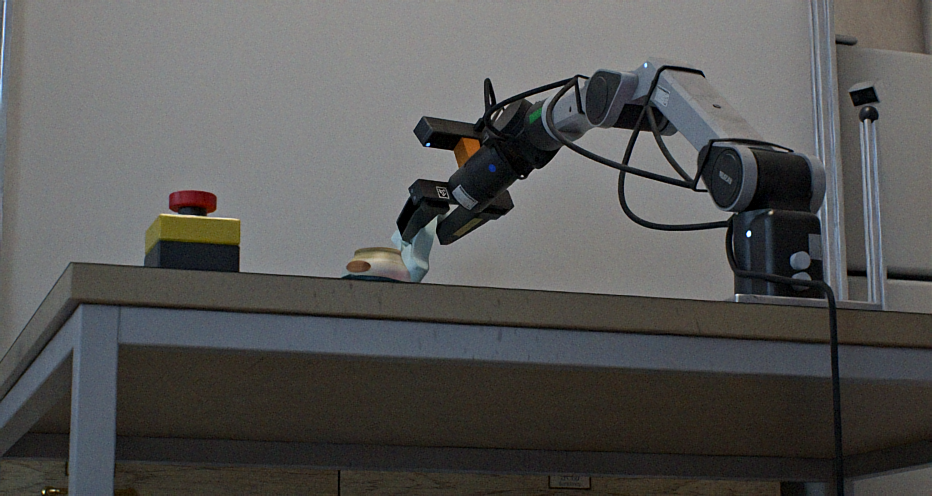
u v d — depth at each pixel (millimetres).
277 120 2594
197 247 1593
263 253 2550
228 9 2603
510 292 1626
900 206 3017
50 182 2476
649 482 2911
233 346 1549
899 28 3872
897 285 2986
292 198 2579
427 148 2657
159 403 2105
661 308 1669
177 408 2147
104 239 2484
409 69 2672
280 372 1885
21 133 2477
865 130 2678
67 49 2519
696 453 2639
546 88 2135
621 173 1953
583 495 2872
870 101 2686
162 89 2550
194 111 2559
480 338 1619
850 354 1732
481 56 2712
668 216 2757
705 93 1947
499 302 1621
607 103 2038
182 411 2172
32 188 2467
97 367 1510
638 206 2744
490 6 2732
